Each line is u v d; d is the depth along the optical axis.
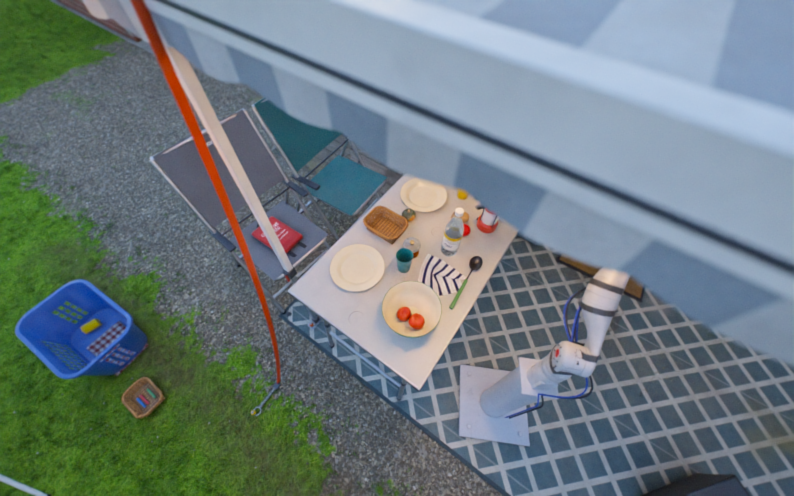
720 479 1.471
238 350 1.971
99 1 0.687
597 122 0.276
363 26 0.347
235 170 0.981
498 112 0.323
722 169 0.247
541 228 0.396
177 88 0.689
